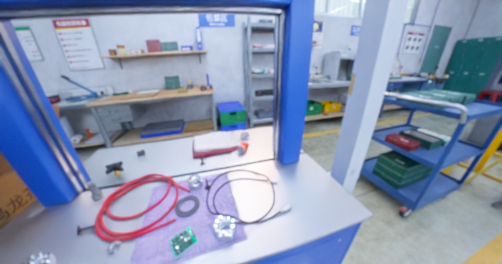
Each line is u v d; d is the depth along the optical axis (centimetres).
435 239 88.6
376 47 36.3
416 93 100.2
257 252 30.1
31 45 181.1
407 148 101.2
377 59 36.7
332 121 295.3
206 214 38.9
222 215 34.8
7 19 28.8
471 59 358.2
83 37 194.1
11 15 27.3
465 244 83.8
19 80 32.7
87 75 212.1
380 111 299.9
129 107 181.2
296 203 41.2
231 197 44.1
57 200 40.4
